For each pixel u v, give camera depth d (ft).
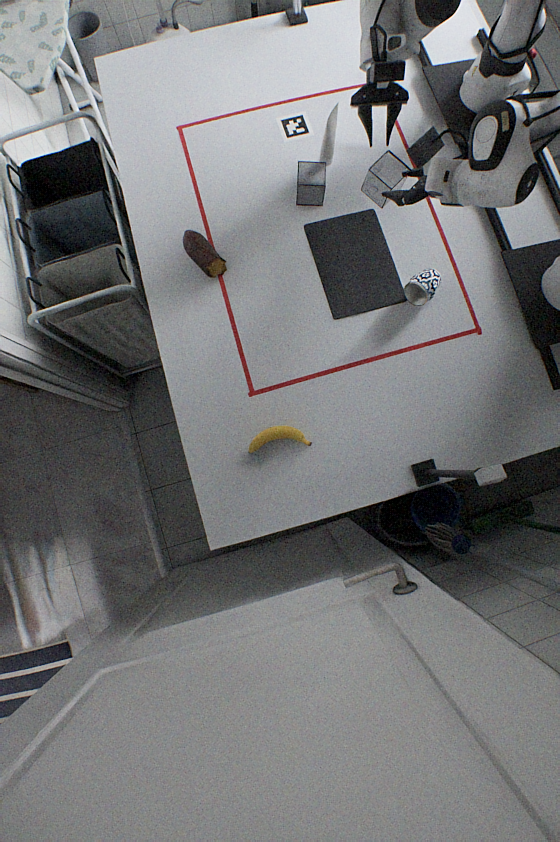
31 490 5.864
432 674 1.536
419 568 4.403
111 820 1.192
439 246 3.248
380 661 1.739
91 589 5.720
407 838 0.884
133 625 3.392
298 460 3.061
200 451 3.065
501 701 1.242
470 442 3.080
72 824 1.209
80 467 5.903
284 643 2.226
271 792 1.155
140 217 3.265
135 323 4.321
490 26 4.655
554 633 2.397
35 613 5.676
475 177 2.193
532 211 3.290
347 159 3.329
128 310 3.985
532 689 1.247
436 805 0.949
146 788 1.310
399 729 1.273
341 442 3.076
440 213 3.280
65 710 2.098
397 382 3.126
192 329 3.163
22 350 3.402
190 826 1.097
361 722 1.367
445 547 4.329
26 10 3.479
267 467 3.055
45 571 5.741
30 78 3.389
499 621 2.766
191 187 3.295
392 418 3.097
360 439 3.079
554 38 3.911
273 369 3.132
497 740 1.090
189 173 3.310
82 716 1.962
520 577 3.345
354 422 3.092
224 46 3.456
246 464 3.056
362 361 3.141
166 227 3.255
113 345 4.747
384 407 3.105
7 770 1.612
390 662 1.705
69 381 4.237
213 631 2.728
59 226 4.166
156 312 3.178
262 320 3.173
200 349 3.147
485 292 3.208
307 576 3.431
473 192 2.245
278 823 1.033
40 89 3.428
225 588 3.819
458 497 4.937
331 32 3.479
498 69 2.905
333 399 3.110
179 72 3.424
